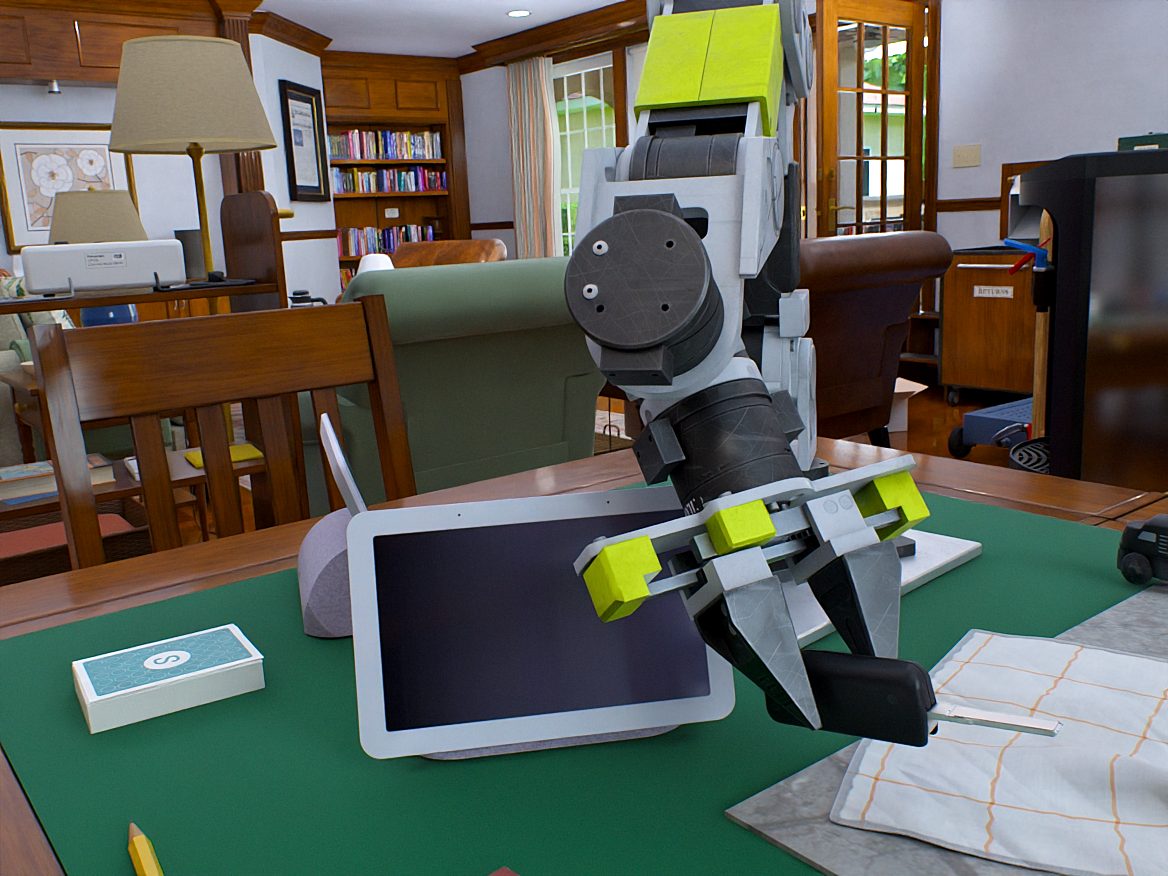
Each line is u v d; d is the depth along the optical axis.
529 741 0.491
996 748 0.468
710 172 0.473
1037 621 0.623
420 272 2.532
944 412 5.128
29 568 2.587
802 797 0.443
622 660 0.501
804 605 0.641
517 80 8.281
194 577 0.777
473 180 9.306
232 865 0.419
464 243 6.996
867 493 0.478
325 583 0.652
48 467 2.215
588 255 0.407
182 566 0.804
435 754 0.491
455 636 0.492
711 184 0.449
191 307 6.478
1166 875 0.380
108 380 1.166
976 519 0.828
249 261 2.404
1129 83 4.842
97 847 0.436
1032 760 0.451
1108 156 1.364
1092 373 1.424
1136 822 0.413
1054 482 0.924
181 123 2.448
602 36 7.467
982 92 5.414
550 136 8.120
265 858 0.423
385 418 1.365
